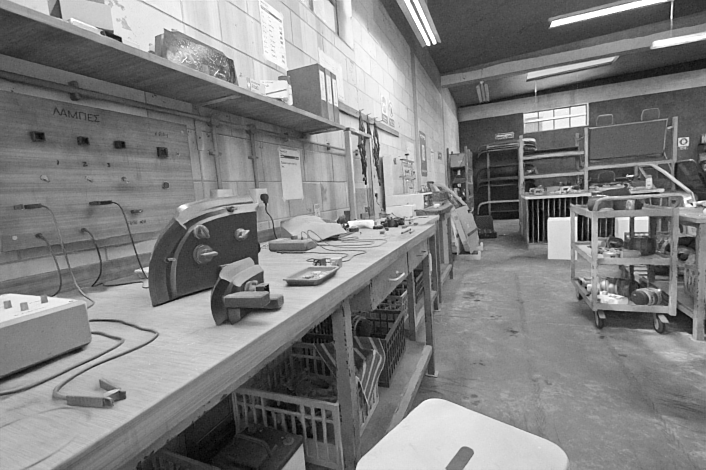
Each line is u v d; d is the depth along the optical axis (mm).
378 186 3385
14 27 708
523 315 2831
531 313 2861
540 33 5884
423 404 723
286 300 689
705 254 2123
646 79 8762
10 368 433
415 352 1931
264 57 1754
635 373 1894
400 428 655
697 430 1448
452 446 600
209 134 1409
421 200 3262
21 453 298
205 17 1405
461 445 601
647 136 6051
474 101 10141
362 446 1244
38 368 463
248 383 1351
